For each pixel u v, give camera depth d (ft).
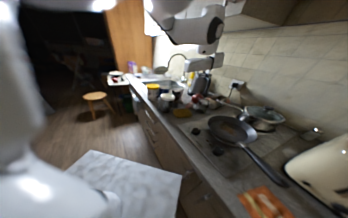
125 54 5.667
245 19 1.443
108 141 4.396
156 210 1.051
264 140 1.510
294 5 1.496
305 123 1.697
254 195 0.915
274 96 1.942
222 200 0.887
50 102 6.829
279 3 1.374
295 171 1.014
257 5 1.267
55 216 0.272
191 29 1.122
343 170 0.765
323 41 1.373
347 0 1.181
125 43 5.350
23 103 0.251
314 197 0.918
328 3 1.278
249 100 2.328
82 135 4.588
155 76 4.536
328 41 1.343
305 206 0.880
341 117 1.403
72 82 10.419
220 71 2.751
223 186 0.972
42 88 8.685
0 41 0.200
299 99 1.685
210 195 1.118
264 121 1.547
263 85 2.041
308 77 1.552
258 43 1.943
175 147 1.810
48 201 0.296
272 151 1.365
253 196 0.904
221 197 0.897
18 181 0.333
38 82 9.821
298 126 1.774
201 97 2.293
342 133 1.428
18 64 0.239
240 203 0.870
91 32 14.010
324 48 1.379
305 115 1.674
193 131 1.495
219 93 2.953
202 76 2.450
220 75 2.781
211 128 1.613
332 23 1.289
